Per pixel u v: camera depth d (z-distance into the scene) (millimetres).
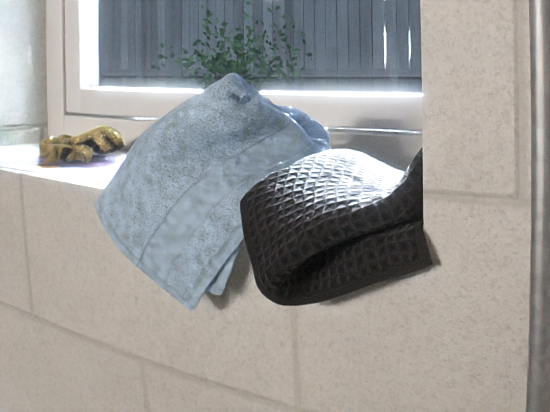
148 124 1136
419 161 629
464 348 598
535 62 551
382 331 638
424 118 620
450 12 610
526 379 569
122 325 812
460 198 603
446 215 609
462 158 603
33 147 1192
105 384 833
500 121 587
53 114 1263
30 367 919
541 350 543
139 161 729
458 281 602
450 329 605
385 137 924
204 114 719
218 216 695
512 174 581
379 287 640
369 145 935
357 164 732
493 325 586
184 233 700
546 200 546
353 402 652
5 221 935
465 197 601
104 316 828
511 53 583
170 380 773
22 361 929
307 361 678
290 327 688
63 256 867
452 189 607
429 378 613
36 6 1264
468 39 601
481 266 592
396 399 629
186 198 705
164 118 740
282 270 620
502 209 584
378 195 640
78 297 854
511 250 580
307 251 616
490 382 585
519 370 573
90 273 840
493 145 589
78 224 849
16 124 1223
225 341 730
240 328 720
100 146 1003
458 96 605
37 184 893
